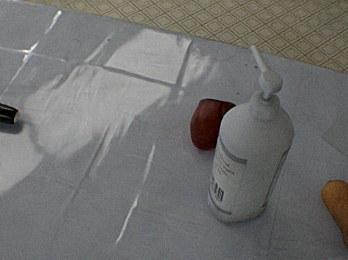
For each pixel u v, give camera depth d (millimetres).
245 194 632
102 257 669
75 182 740
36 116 813
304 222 712
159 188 740
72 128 801
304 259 676
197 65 897
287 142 562
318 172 767
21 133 791
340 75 898
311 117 834
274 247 685
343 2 2209
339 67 1945
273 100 536
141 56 906
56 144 780
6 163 754
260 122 544
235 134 556
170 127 810
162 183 745
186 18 2082
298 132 813
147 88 859
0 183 732
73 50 910
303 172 766
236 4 2155
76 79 866
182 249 681
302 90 870
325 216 719
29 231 686
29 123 804
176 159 772
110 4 2123
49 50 908
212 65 899
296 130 815
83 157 768
